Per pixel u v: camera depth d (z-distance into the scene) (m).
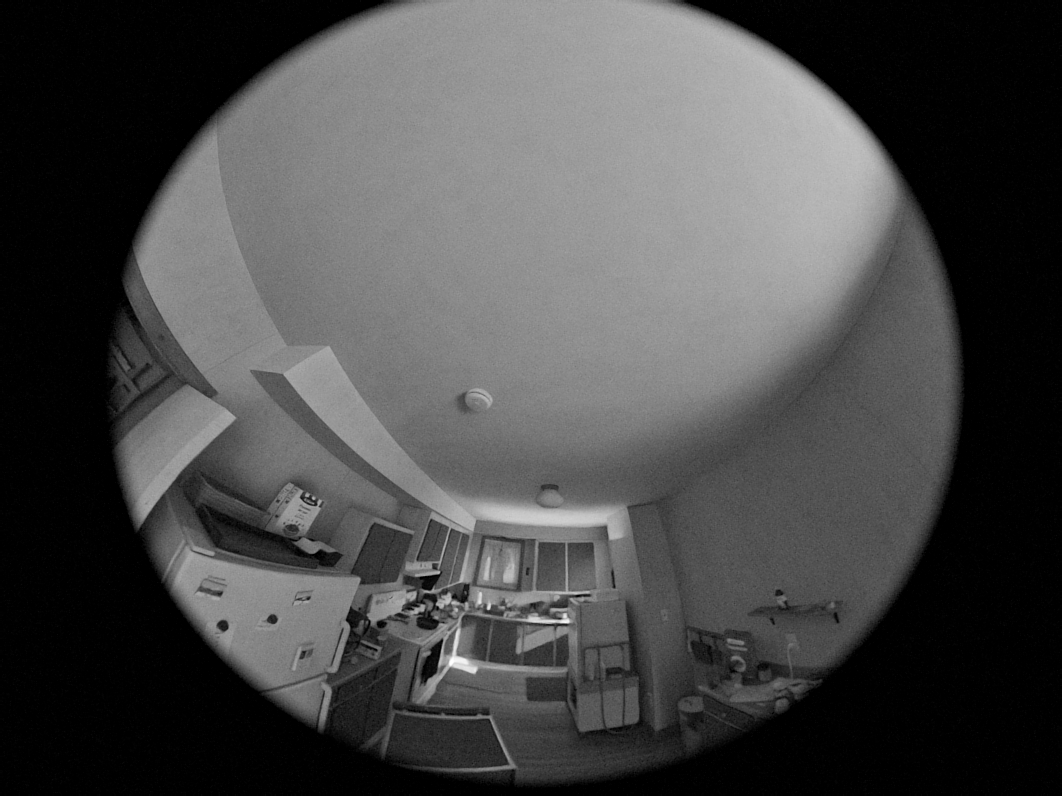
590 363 0.666
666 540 1.591
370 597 0.948
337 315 0.564
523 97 0.182
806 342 0.474
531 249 0.437
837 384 0.445
